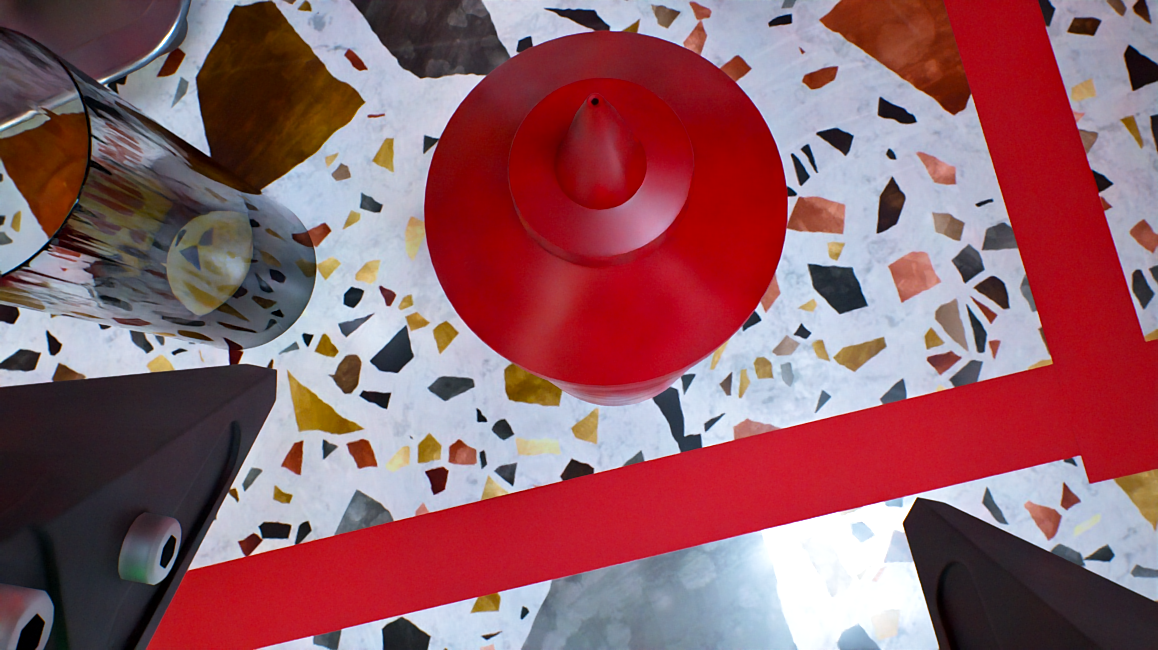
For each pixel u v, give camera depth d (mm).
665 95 166
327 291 371
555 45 181
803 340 356
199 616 358
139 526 72
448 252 176
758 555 347
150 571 71
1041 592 87
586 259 154
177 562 86
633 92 155
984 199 359
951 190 360
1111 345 348
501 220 165
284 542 360
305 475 362
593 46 178
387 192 375
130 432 76
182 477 81
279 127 381
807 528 347
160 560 72
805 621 343
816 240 361
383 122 378
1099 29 364
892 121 365
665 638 346
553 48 180
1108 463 343
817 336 356
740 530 349
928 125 364
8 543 55
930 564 106
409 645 352
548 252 160
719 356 358
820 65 369
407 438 362
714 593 347
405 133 377
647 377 174
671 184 153
